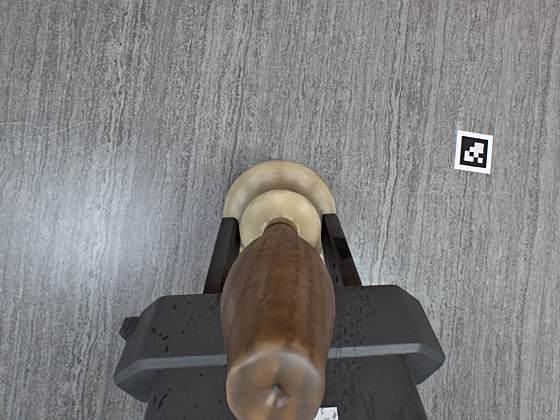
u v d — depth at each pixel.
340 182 0.272
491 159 0.292
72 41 0.247
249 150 0.262
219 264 0.122
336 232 0.141
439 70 0.289
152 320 0.090
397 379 0.078
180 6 0.260
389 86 0.281
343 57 0.277
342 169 0.272
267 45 0.268
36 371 0.234
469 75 0.293
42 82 0.243
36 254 0.237
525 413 0.286
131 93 0.251
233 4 0.266
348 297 0.096
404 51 0.285
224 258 0.126
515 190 0.294
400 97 0.282
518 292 0.290
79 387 0.237
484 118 0.293
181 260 0.251
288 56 0.270
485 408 0.281
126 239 0.246
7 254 0.234
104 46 0.250
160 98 0.254
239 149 0.261
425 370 0.097
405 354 0.084
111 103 0.249
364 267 0.271
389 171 0.278
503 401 0.283
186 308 0.092
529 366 0.288
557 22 0.308
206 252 0.254
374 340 0.084
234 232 0.144
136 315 0.245
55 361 0.236
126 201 0.247
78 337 0.239
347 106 0.275
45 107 0.242
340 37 0.277
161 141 0.253
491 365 0.283
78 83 0.246
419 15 0.288
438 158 0.285
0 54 0.240
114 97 0.249
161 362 0.080
